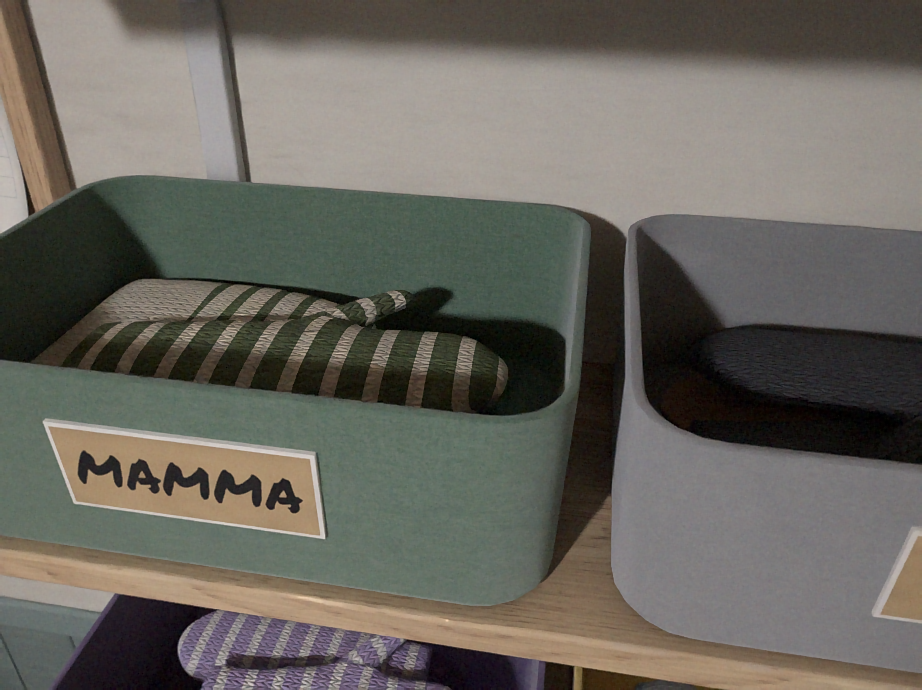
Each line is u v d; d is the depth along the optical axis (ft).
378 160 1.677
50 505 1.220
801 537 0.983
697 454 0.947
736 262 1.579
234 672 1.936
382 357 1.295
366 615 1.194
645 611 1.142
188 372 1.270
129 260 1.796
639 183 1.602
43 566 1.275
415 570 1.151
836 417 1.411
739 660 1.113
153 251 1.807
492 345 1.776
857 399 1.274
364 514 1.103
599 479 1.440
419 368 1.271
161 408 1.058
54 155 1.770
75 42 1.658
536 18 1.472
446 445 1.003
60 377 1.059
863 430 1.267
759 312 1.623
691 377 1.560
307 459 1.051
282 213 1.705
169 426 1.075
